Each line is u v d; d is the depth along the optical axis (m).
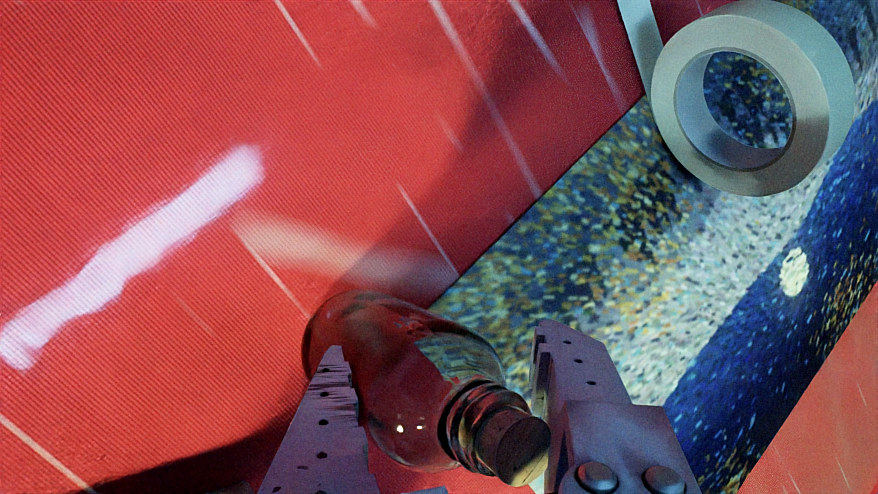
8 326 0.161
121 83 0.169
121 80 0.169
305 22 0.193
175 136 0.178
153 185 0.176
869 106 0.363
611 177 0.262
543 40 0.240
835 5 0.336
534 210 0.243
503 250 0.237
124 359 0.177
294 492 0.096
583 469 0.087
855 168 0.362
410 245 0.220
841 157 0.352
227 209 0.187
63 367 0.169
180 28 0.175
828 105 0.205
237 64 0.184
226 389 0.192
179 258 0.181
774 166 0.234
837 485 0.394
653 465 0.091
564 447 0.105
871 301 0.391
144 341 0.179
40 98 0.160
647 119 0.270
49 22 0.159
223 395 0.192
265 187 0.192
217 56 0.181
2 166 0.157
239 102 0.186
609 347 0.271
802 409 0.362
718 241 0.302
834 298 0.363
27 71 0.158
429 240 0.223
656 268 0.282
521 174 0.241
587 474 0.086
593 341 0.150
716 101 0.292
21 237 0.161
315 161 0.199
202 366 0.188
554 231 0.249
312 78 0.196
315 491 0.096
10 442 0.164
